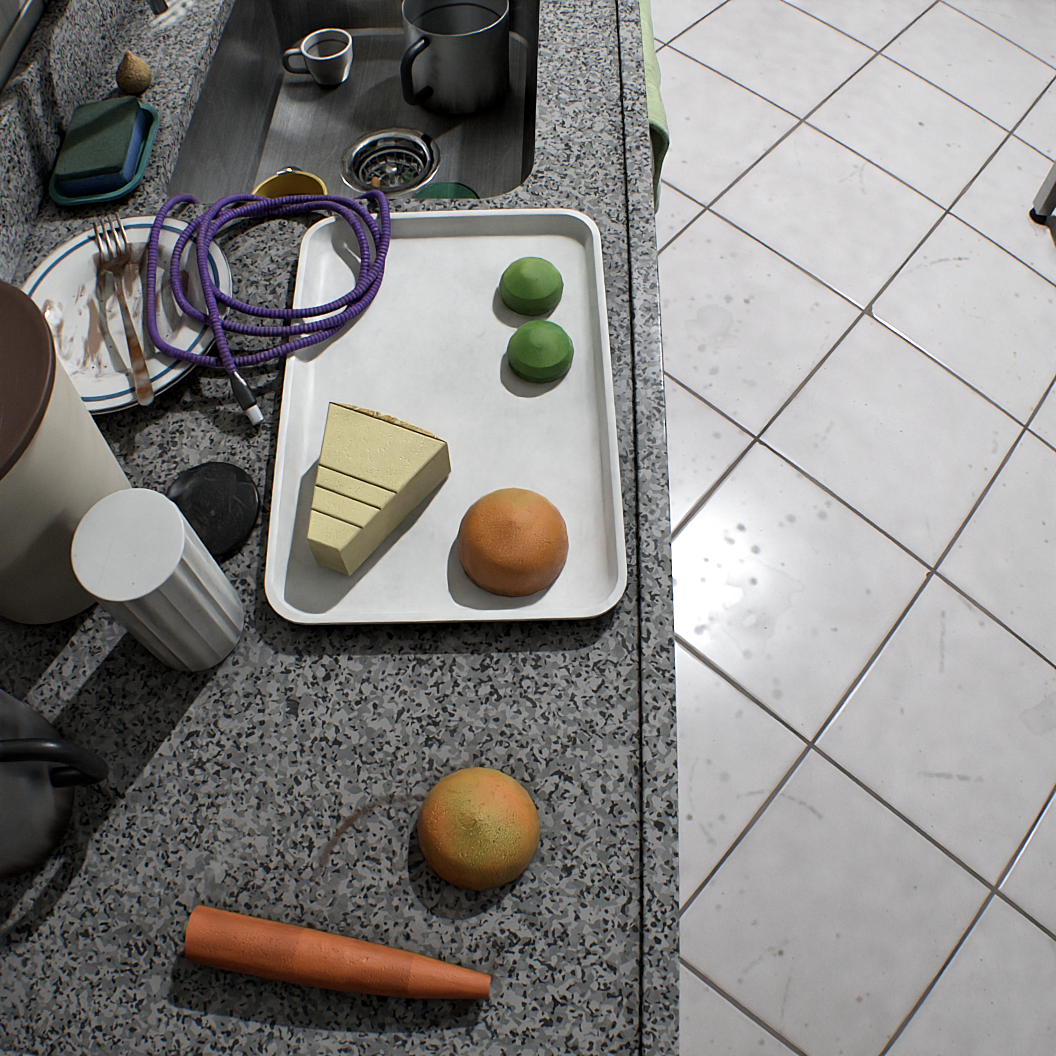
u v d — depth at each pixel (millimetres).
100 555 513
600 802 589
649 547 653
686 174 1975
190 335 702
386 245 739
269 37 1082
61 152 770
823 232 1918
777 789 1457
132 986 533
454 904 562
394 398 703
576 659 626
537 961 548
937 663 1542
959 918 1369
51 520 537
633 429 697
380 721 608
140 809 580
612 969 547
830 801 1449
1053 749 1479
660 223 1915
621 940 554
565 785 593
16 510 503
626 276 755
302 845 574
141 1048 517
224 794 586
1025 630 1566
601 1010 536
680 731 1495
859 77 2137
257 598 640
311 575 646
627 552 658
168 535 518
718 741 1488
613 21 892
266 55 1077
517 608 633
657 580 643
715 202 1943
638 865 573
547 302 724
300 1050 522
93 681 614
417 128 1089
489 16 1081
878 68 2156
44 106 768
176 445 688
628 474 682
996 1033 1290
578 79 853
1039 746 1481
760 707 1511
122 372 696
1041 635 1562
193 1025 525
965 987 1323
